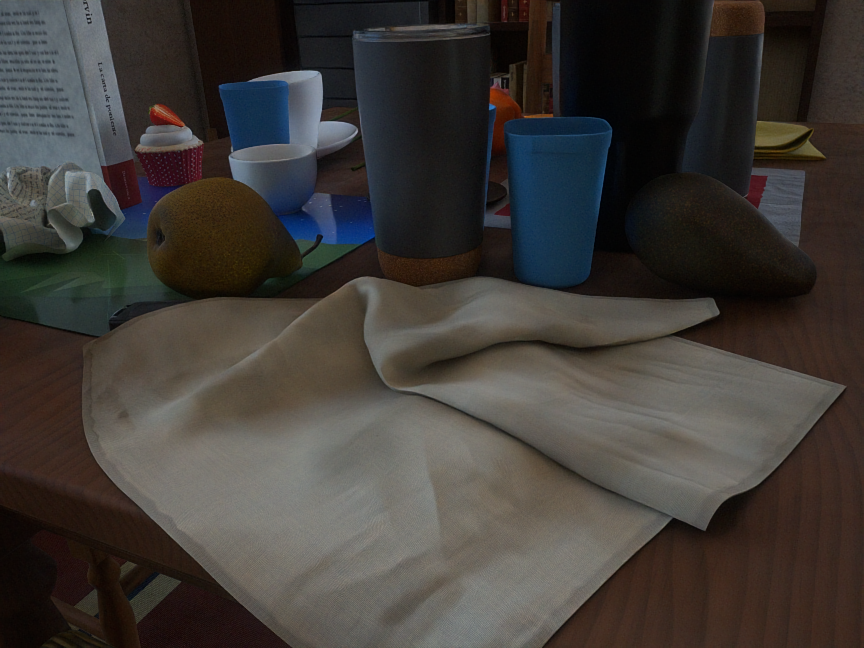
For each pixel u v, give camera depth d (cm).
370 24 240.3
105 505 29.8
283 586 25.7
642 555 25.7
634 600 23.8
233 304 43.4
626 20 46.2
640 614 23.3
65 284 52.0
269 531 27.2
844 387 35.2
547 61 137.8
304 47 254.1
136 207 70.3
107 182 68.3
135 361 40.0
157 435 33.4
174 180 77.2
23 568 61.0
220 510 28.5
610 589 24.3
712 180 44.1
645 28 46.2
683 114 49.2
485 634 22.9
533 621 23.0
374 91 43.4
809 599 23.6
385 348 35.5
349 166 83.6
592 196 44.8
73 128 67.2
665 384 36.1
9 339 44.2
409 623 23.9
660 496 26.9
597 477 28.3
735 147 61.1
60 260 56.8
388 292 40.6
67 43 63.6
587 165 43.5
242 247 44.0
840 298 44.9
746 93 59.8
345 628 24.6
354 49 44.1
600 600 23.9
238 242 43.8
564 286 47.4
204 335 41.0
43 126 68.6
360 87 44.4
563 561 25.3
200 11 284.7
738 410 33.7
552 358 36.9
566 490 28.5
